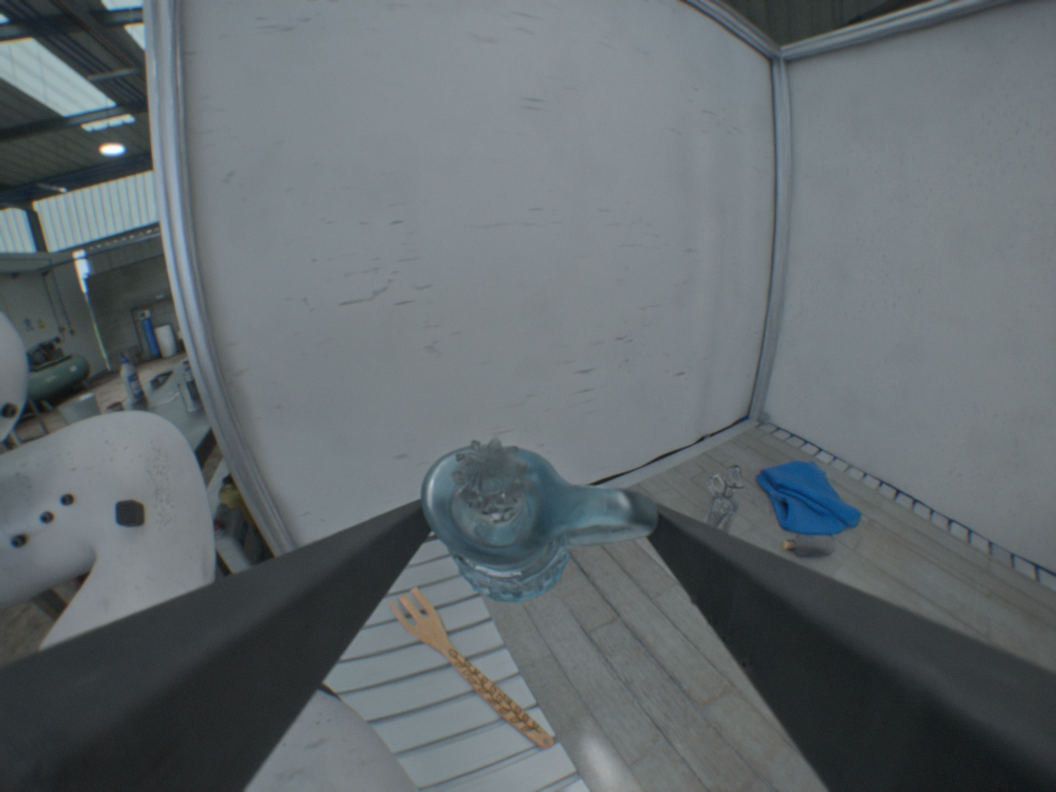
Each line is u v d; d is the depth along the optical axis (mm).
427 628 416
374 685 338
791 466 669
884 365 566
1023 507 299
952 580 319
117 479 105
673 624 408
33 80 1619
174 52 177
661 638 390
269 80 259
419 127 364
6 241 3186
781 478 611
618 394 670
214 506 1307
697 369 749
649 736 269
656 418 742
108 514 98
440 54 330
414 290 446
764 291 796
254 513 402
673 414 772
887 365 559
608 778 232
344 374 440
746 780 200
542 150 441
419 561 541
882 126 414
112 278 4774
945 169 339
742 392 900
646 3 388
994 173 270
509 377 552
